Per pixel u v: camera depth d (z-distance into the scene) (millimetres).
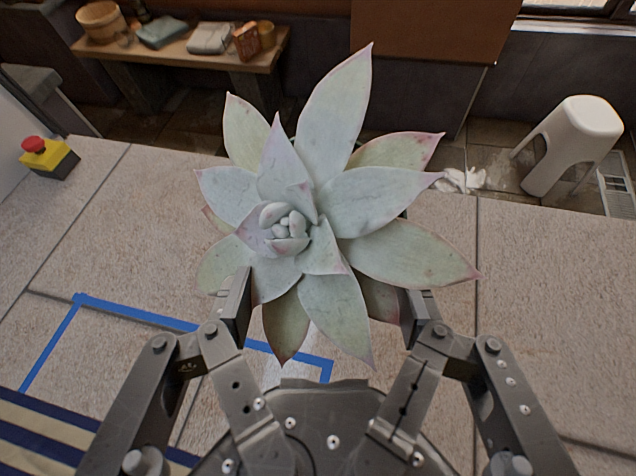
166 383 121
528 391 99
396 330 465
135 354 475
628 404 399
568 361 428
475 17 1226
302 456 85
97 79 2024
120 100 2198
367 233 130
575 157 1342
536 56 1511
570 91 1614
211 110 2071
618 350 430
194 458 403
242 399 93
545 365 428
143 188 641
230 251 171
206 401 436
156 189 637
